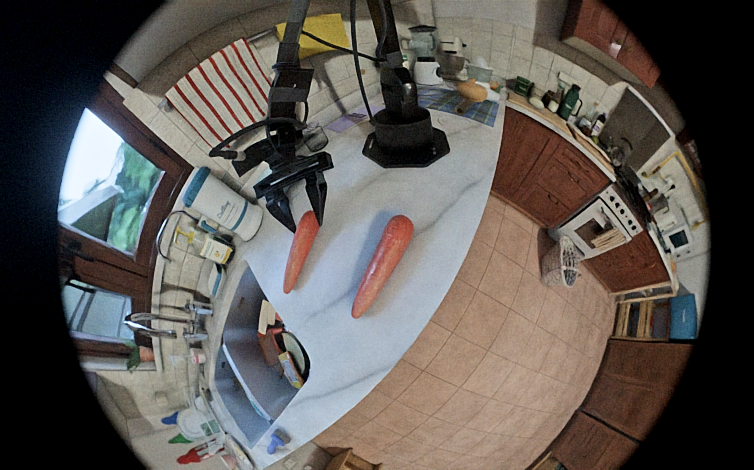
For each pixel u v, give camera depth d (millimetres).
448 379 753
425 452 433
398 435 582
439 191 255
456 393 685
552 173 518
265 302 405
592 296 506
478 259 1026
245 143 266
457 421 554
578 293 611
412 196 262
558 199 595
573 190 440
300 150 427
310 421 138
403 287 213
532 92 347
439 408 655
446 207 242
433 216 241
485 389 632
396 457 439
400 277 219
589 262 552
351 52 102
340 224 271
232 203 237
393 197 268
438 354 851
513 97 383
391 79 161
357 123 412
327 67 280
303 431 125
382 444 544
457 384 718
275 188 205
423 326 188
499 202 1136
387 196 272
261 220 331
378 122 244
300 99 148
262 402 188
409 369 847
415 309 199
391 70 142
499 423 412
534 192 753
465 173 259
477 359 762
